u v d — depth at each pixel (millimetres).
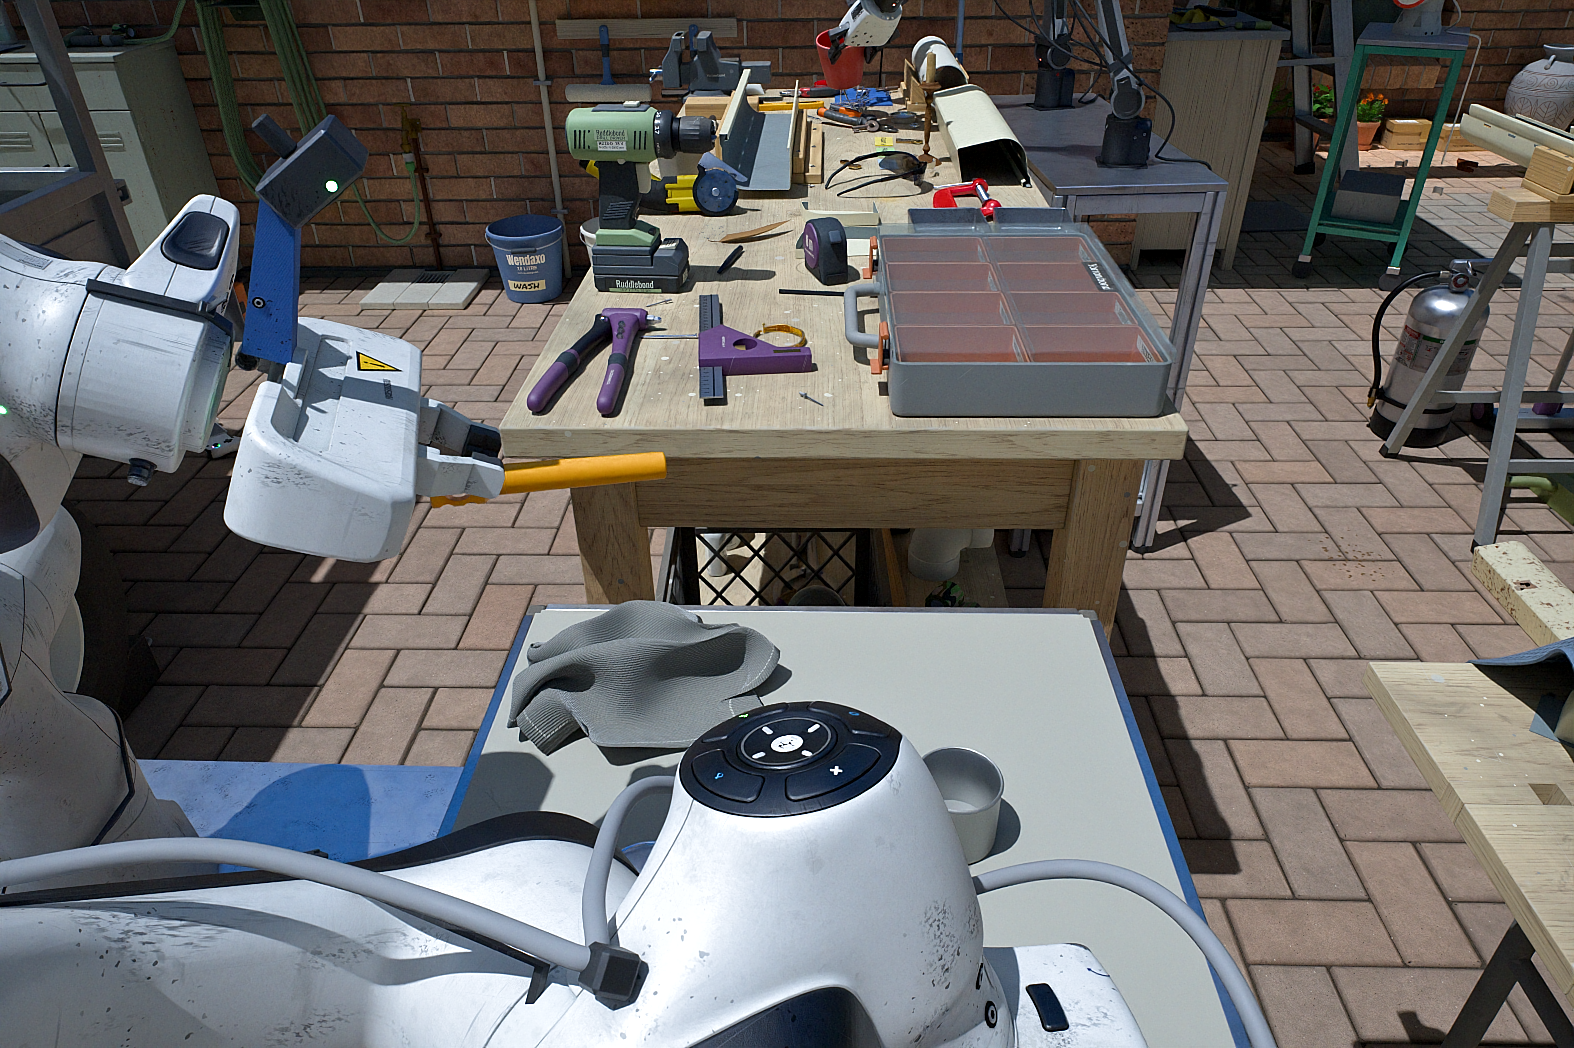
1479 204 4670
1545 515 2505
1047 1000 381
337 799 997
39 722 687
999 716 950
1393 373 2768
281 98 3713
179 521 2567
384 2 3530
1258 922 1567
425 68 3642
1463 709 807
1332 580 2295
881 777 304
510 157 3797
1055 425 1043
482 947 325
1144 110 3641
